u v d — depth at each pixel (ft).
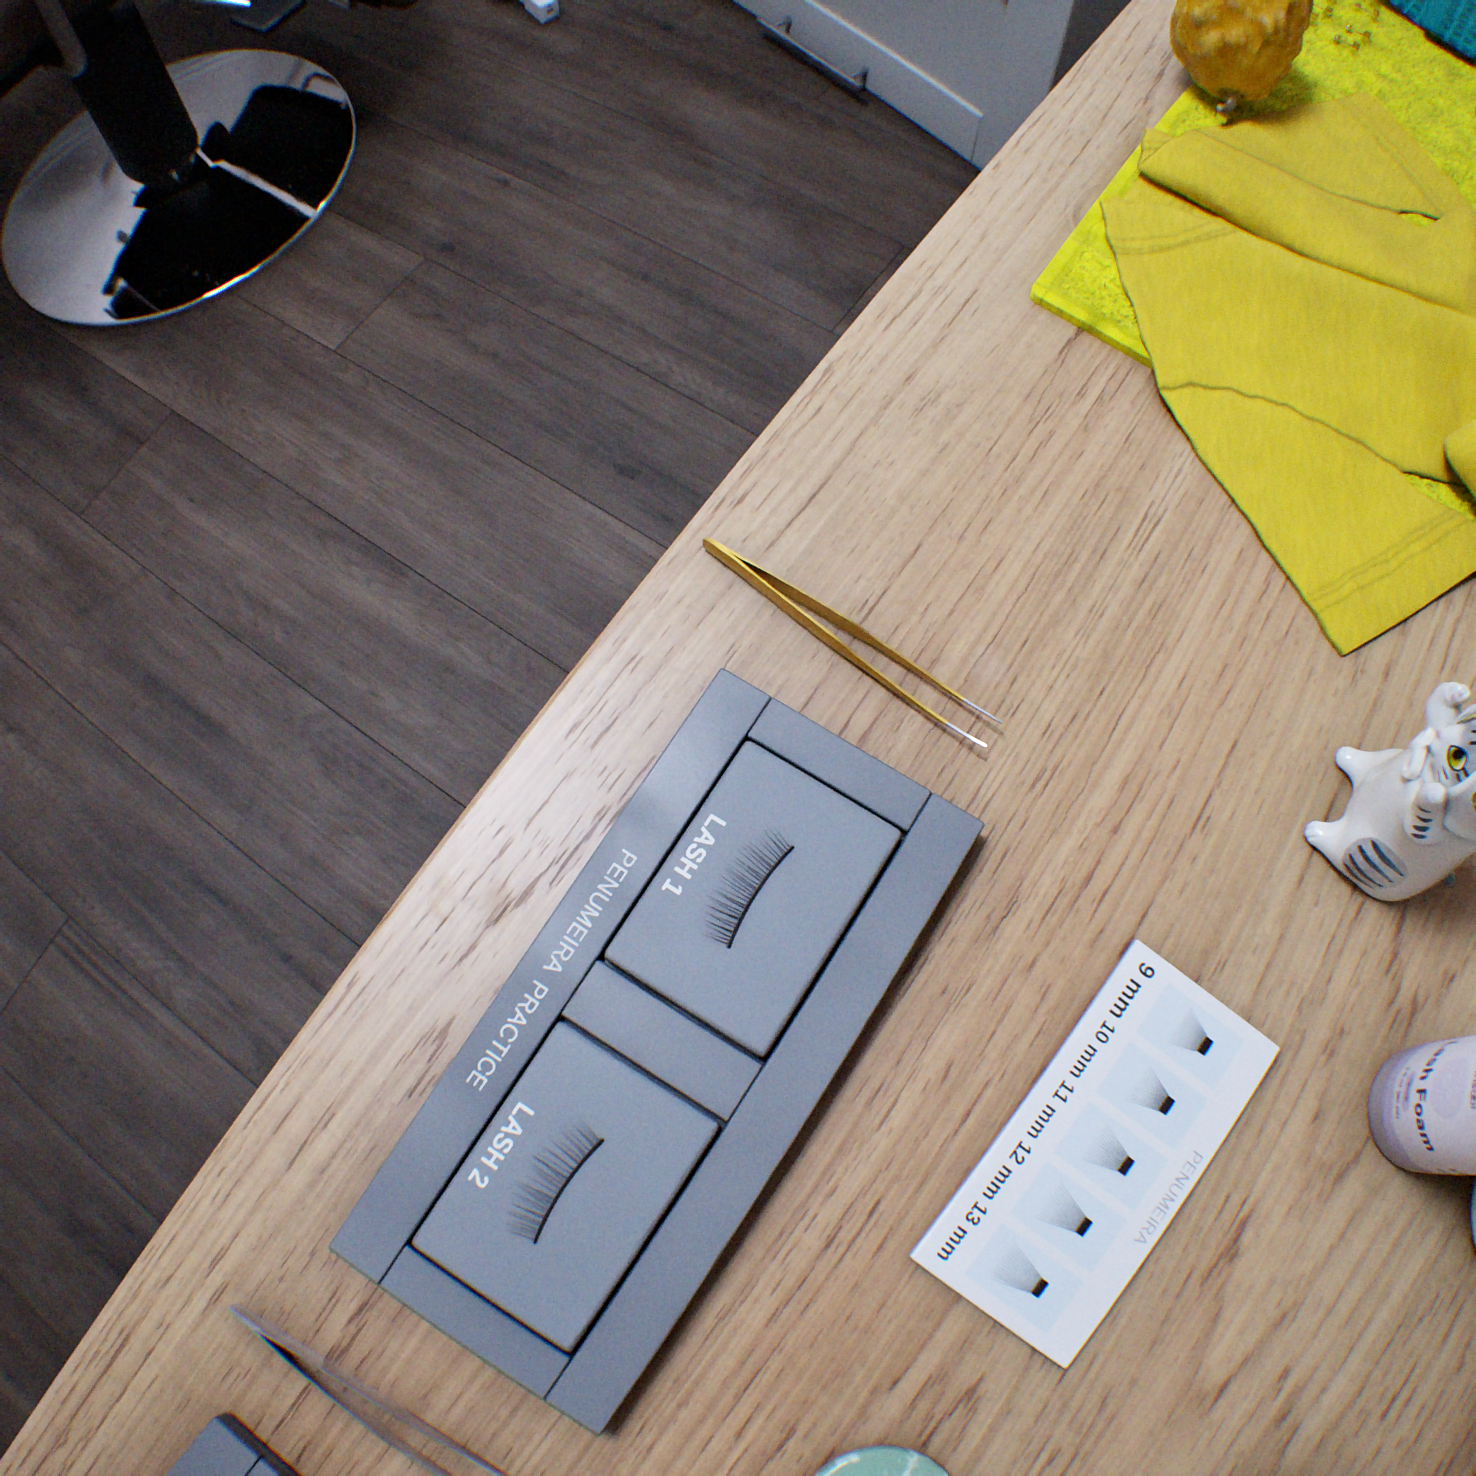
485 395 4.434
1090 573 1.276
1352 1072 1.096
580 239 4.695
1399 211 1.454
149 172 4.598
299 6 3.399
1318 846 1.161
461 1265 0.998
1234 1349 1.009
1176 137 1.457
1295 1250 1.039
